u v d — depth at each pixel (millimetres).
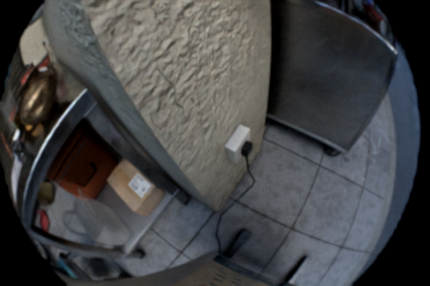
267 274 566
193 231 778
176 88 231
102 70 167
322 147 908
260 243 685
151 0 131
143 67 172
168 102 230
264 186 858
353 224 570
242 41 322
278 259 608
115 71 145
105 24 108
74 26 119
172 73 213
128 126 345
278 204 786
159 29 163
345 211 643
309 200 754
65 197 963
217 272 236
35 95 171
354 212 613
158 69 191
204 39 231
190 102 271
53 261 474
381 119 882
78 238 749
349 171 770
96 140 680
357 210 611
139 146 513
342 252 490
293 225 700
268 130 1048
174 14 166
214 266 272
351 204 651
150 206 637
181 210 854
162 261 684
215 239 738
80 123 604
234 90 383
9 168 462
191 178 385
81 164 598
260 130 778
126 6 114
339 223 616
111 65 138
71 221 833
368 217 541
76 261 607
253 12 306
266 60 487
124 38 134
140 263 674
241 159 696
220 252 691
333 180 775
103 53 126
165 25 166
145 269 650
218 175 536
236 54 325
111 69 144
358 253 412
